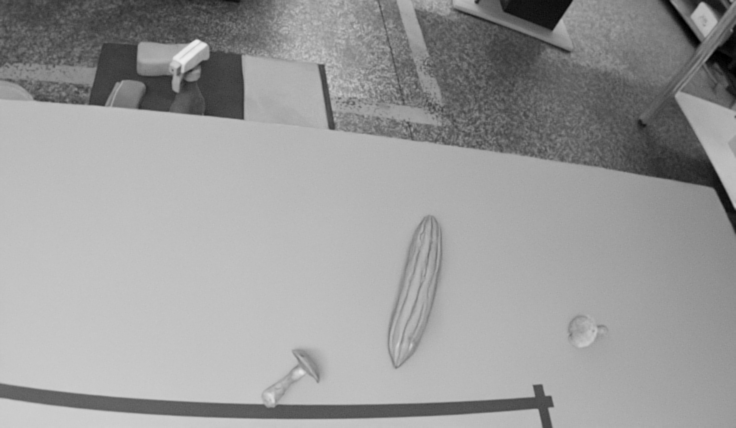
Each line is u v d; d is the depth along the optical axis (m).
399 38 2.168
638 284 0.694
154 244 0.519
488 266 0.631
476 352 0.560
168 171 0.572
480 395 0.532
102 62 1.079
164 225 0.535
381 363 0.521
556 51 2.539
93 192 0.529
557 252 0.679
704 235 0.813
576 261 0.681
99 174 0.543
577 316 0.607
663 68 2.917
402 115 1.897
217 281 0.519
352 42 2.057
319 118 1.158
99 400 0.420
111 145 0.568
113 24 1.742
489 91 2.148
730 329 0.707
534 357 0.577
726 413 0.613
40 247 0.478
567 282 0.655
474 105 2.061
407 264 0.574
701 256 0.779
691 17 3.410
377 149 0.684
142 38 1.742
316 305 0.536
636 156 2.245
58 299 0.457
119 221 0.521
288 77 1.200
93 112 0.585
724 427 0.598
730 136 2.240
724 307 0.730
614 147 2.222
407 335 0.511
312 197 0.611
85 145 0.557
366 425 0.481
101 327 0.456
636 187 0.818
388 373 0.517
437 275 0.559
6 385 0.397
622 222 0.756
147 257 0.509
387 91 1.949
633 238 0.745
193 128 0.616
